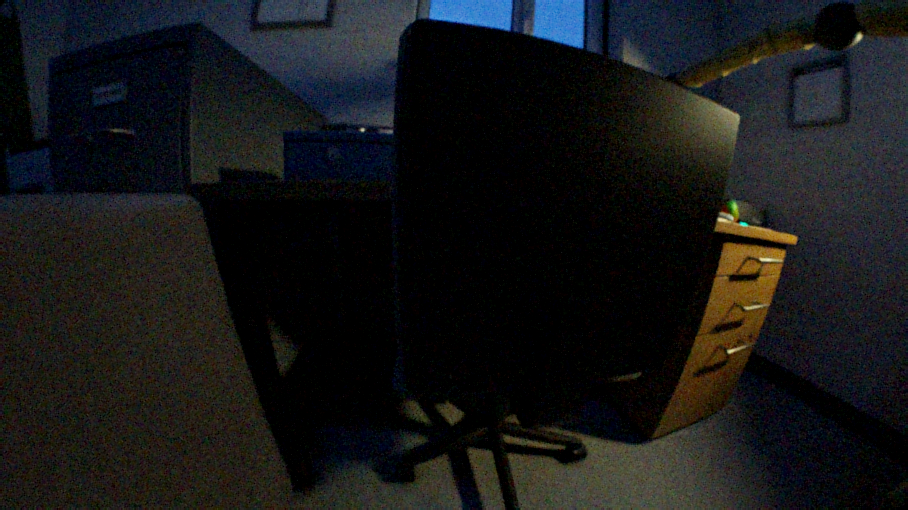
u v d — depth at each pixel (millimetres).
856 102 509
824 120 643
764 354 953
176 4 552
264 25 677
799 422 631
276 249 578
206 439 147
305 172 356
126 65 216
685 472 556
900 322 422
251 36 687
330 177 368
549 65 190
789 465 483
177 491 105
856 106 513
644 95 209
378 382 927
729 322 585
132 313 103
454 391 297
